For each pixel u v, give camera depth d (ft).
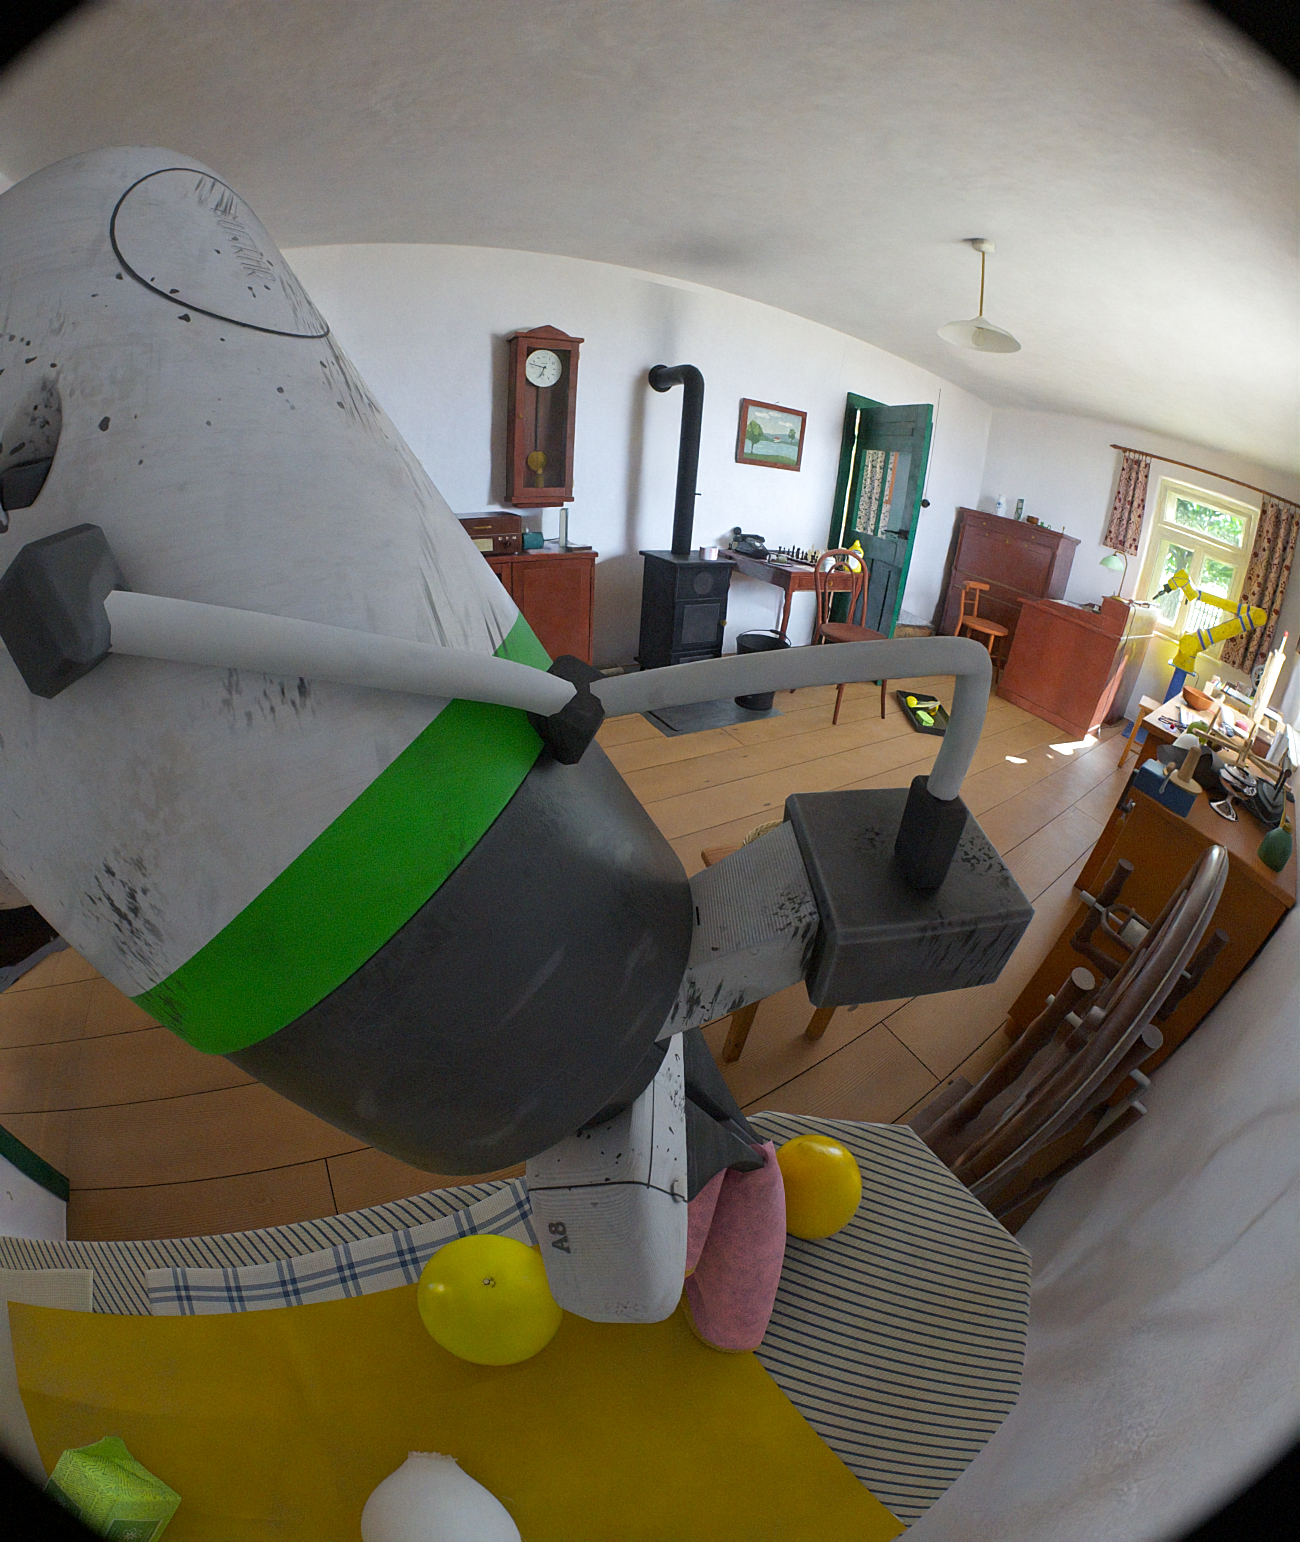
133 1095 2.753
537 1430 0.459
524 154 3.613
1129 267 3.103
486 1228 0.800
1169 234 2.089
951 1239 0.762
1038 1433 0.452
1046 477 12.244
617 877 0.287
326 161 2.967
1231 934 2.219
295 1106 3.165
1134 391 6.927
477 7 1.239
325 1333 0.535
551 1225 0.336
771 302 8.583
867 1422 0.452
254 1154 2.740
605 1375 0.567
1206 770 2.860
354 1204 2.643
